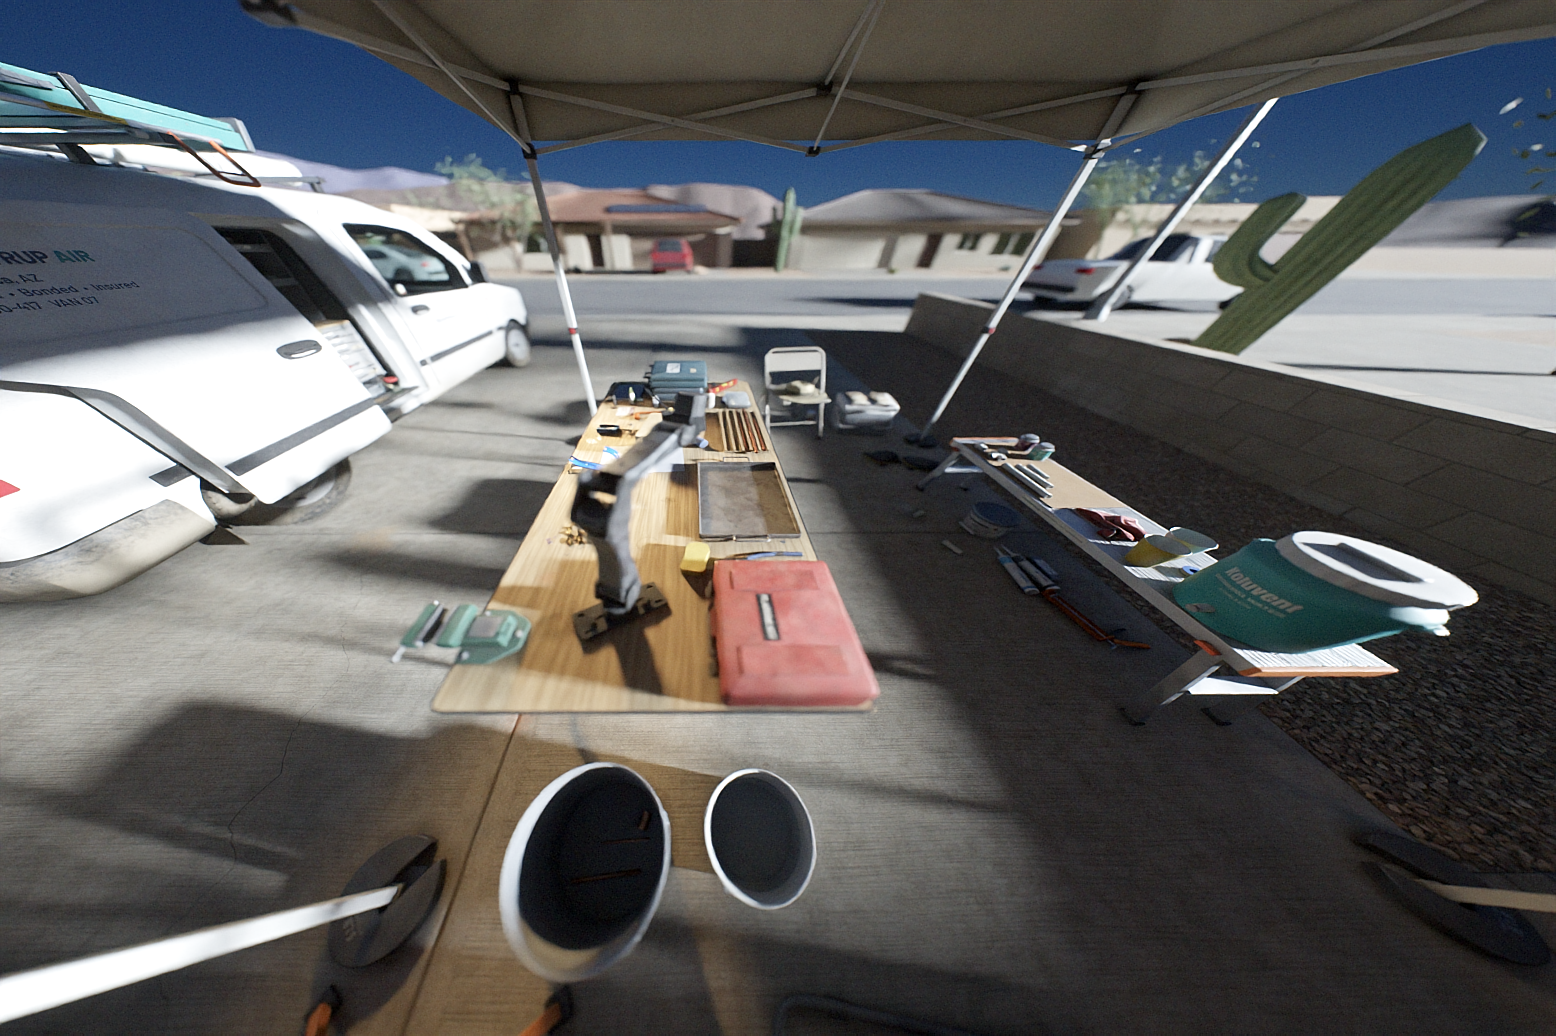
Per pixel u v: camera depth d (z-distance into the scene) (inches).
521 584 33.15
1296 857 34.79
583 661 27.06
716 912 31.96
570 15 44.59
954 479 90.16
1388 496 72.58
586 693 25.14
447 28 41.24
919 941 30.63
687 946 30.42
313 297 89.58
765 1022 27.46
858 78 53.96
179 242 53.10
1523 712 45.38
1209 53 47.12
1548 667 50.15
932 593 60.94
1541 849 35.21
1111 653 52.03
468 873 33.95
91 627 55.68
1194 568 43.64
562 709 24.28
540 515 41.52
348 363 92.69
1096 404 125.07
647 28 45.93
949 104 56.80
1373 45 35.63
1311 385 81.48
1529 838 35.92
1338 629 31.07
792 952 30.16
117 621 56.56
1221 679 40.89
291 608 58.54
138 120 53.55
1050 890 33.03
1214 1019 27.55
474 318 130.95
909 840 35.80
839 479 90.20
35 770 40.60
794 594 28.21
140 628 55.53
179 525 55.14
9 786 39.41
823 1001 27.86
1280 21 40.71
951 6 42.99
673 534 38.81
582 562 35.42
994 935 30.89
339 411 72.56
